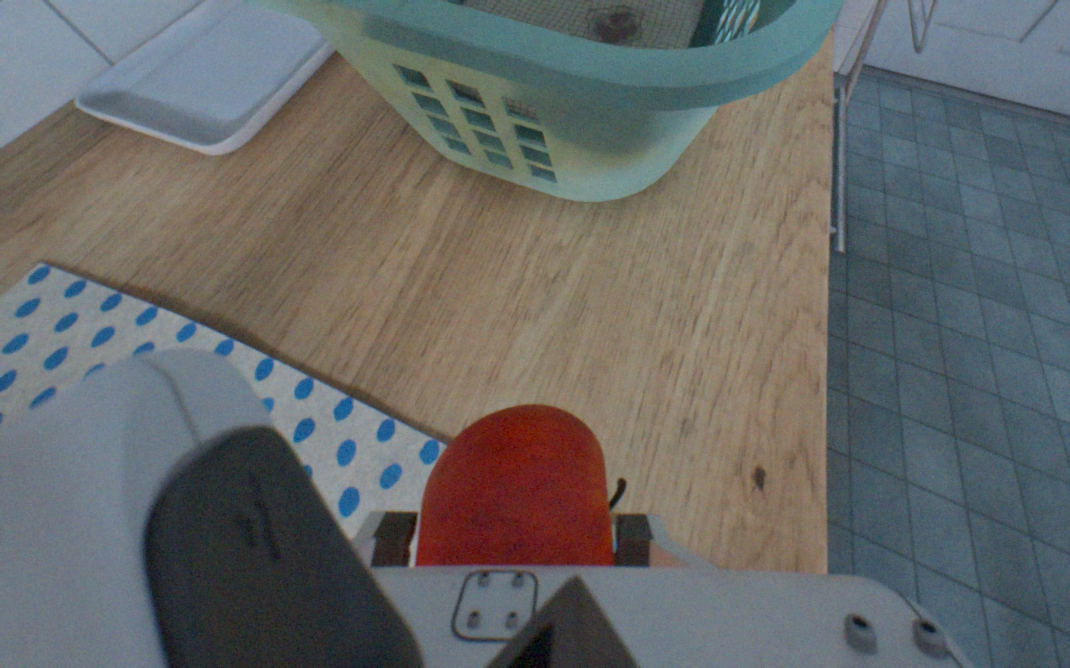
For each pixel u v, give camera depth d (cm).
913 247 130.1
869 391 108.1
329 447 29.6
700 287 37.0
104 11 46.4
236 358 32.3
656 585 12.5
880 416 105.2
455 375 32.5
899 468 99.9
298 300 35.1
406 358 33.0
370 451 29.6
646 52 20.9
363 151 43.2
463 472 16.2
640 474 29.7
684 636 11.2
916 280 124.4
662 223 40.2
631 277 37.2
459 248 38.1
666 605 11.9
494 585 12.1
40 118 44.2
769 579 13.0
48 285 35.1
